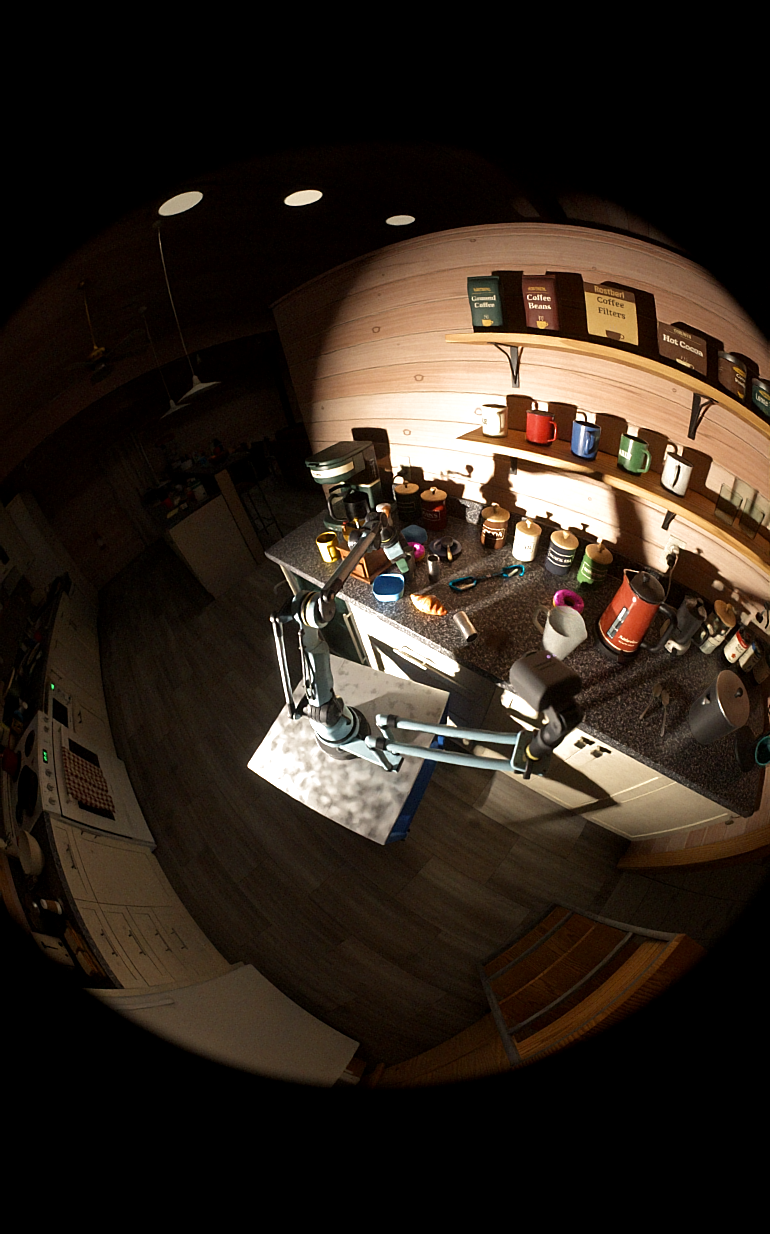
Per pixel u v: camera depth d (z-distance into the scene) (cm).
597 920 38.0
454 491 114.2
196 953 50.9
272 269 172.7
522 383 64.6
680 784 39.5
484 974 47.1
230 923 81.6
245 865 108.6
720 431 26.2
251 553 281.9
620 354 28.6
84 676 177.1
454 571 98.5
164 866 102.2
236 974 45.9
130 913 45.3
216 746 161.4
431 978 56.9
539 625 72.5
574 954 31.2
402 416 103.1
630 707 54.3
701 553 51.9
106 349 93.1
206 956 53.1
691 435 35.4
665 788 44.8
